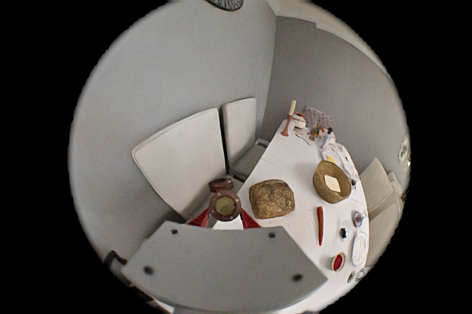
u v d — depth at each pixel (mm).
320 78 984
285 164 539
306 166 539
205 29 229
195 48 288
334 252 173
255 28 445
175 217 664
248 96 985
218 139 624
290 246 56
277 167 518
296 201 375
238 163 947
